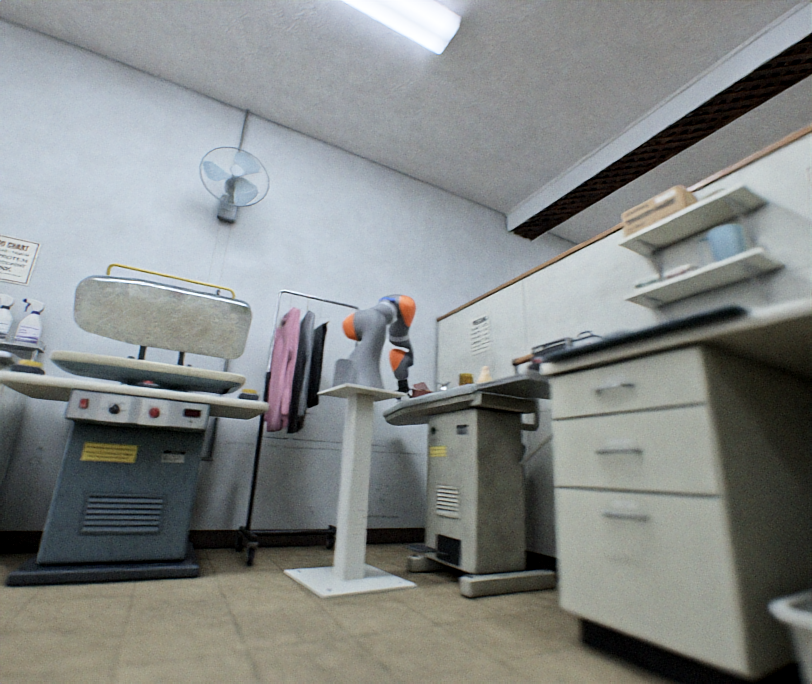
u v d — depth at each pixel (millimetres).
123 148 2688
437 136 3335
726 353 1119
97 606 1371
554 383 1462
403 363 2732
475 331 3060
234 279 2838
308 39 2608
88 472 1750
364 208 3477
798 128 3042
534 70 2736
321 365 2569
